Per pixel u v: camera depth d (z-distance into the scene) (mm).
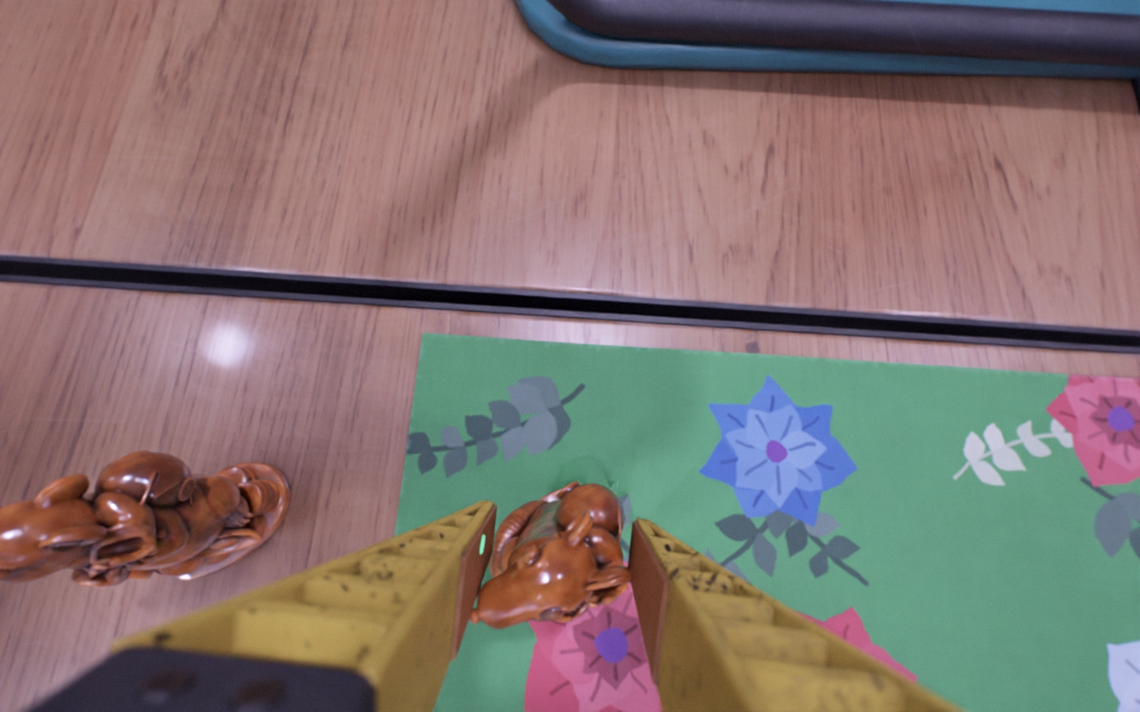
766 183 249
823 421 218
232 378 223
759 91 262
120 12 273
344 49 268
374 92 261
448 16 274
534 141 254
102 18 272
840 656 76
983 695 192
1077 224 244
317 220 242
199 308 231
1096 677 194
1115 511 210
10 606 199
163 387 222
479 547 118
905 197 247
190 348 226
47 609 199
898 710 66
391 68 265
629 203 246
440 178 249
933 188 249
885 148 254
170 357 225
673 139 255
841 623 198
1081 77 263
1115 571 204
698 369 224
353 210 244
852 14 229
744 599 91
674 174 250
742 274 236
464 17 274
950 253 240
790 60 254
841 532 207
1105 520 209
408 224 242
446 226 242
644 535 131
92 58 266
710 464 214
